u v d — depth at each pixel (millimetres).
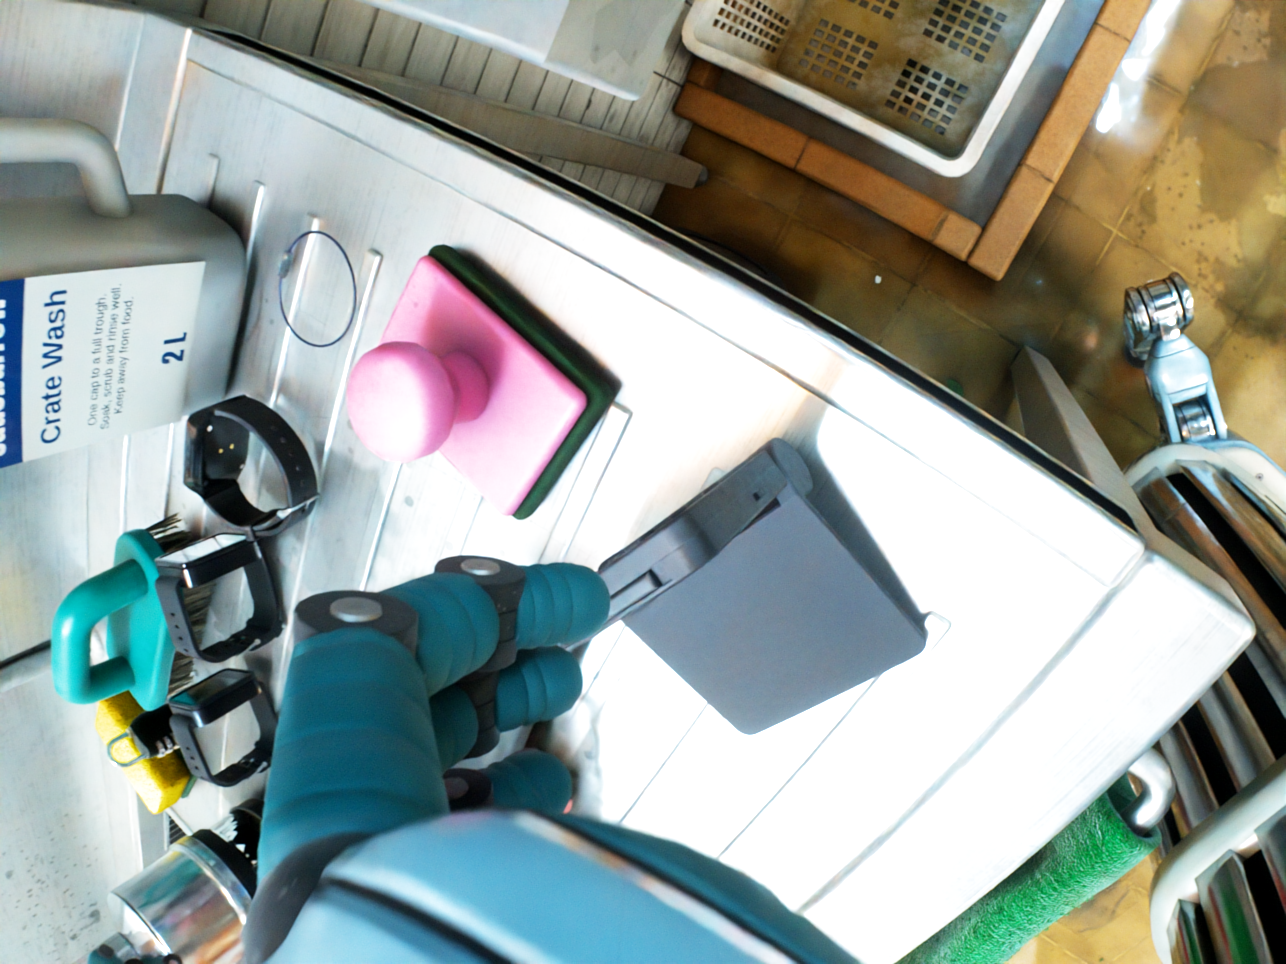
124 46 345
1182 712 202
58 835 666
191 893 408
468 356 271
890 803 265
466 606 85
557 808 106
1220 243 759
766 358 240
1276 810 299
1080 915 1069
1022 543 219
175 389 344
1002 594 226
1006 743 233
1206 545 497
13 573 476
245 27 423
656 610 261
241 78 319
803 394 241
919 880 263
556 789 106
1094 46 698
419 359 238
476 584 88
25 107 317
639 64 110
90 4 313
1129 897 1019
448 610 81
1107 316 856
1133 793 296
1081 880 259
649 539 172
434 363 242
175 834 758
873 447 235
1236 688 386
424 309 277
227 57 320
